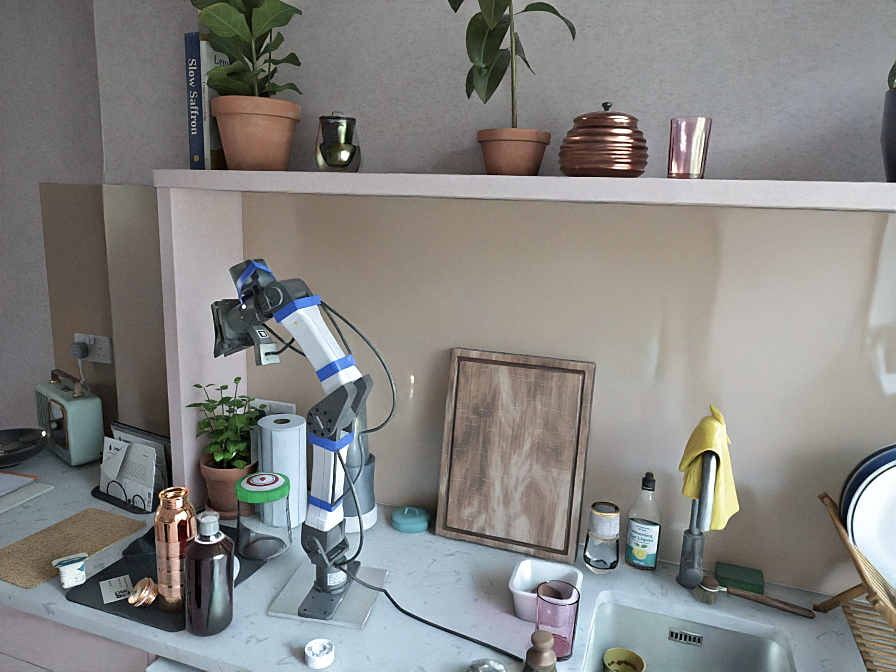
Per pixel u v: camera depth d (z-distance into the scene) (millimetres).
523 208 1466
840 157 1245
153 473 1631
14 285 2134
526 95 1425
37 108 1966
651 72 1332
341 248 1642
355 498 1171
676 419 1433
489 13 1100
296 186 1361
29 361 2174
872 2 1186
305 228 1667
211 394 1682
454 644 1190
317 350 1212
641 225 1386
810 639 1240
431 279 1573
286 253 1699
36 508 1644
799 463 1363
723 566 1427
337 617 1239
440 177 1251
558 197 1181
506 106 1444
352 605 1277
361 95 1556
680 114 1327
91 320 2038
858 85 1215
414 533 1586
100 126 1897
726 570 1411
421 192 1269
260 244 1722
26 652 1344
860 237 1253
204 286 1616
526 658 1104
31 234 2067
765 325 1338
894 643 1237
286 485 1431
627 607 1376
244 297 1292
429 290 1580
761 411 1370
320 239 1658
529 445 1484
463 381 1532
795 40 1237
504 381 1498
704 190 1097
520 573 1337
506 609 1299
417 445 1668
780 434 1366
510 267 1501
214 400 1623
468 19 1438
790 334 1325
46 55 1918
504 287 1514
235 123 1426
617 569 1458
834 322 1294
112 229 1763
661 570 1461
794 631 1262
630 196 1139
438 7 1456
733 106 1292
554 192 1182
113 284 1797
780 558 1410
